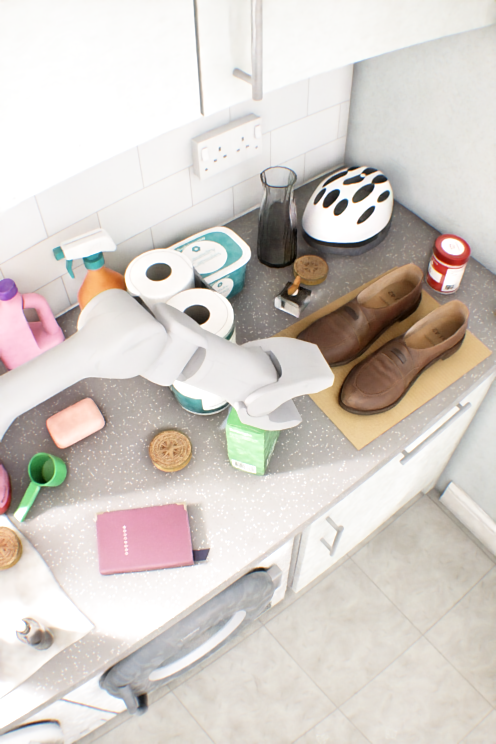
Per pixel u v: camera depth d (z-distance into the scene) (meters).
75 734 1.381
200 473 0.976
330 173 1.408
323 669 1.607
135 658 1.056
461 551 1.799
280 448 1.000
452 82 1.020
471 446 1.631
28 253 1.014
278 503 0.946
